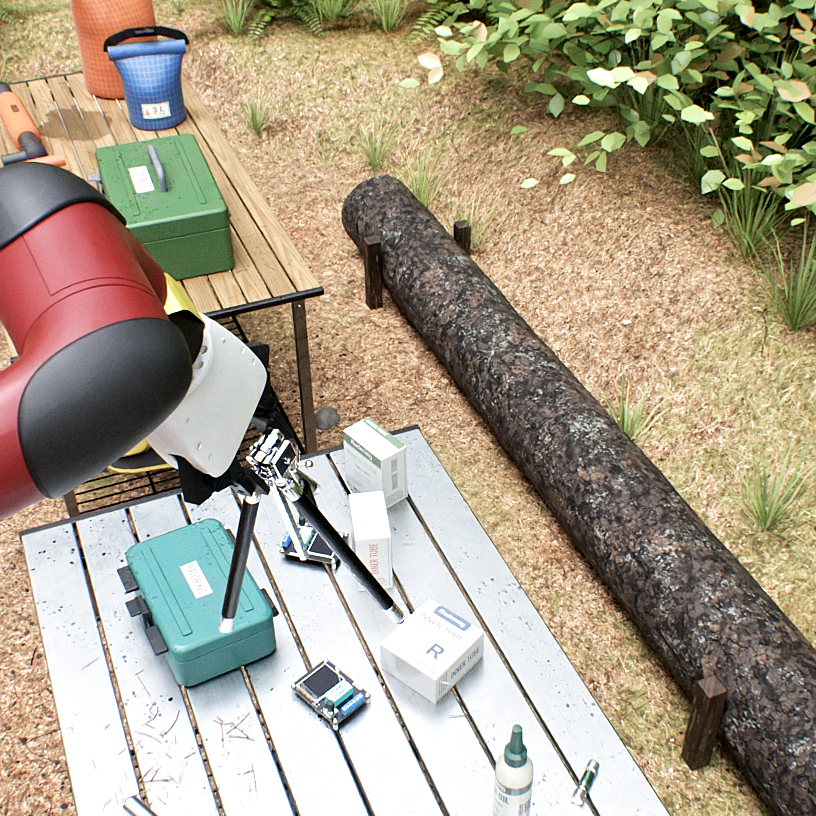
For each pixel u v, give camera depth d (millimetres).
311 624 1469
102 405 603
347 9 4398
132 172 2209
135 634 1463
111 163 2241
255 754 1321
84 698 1388
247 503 993
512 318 2905
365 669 1411
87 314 617
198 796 1280
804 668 2016
